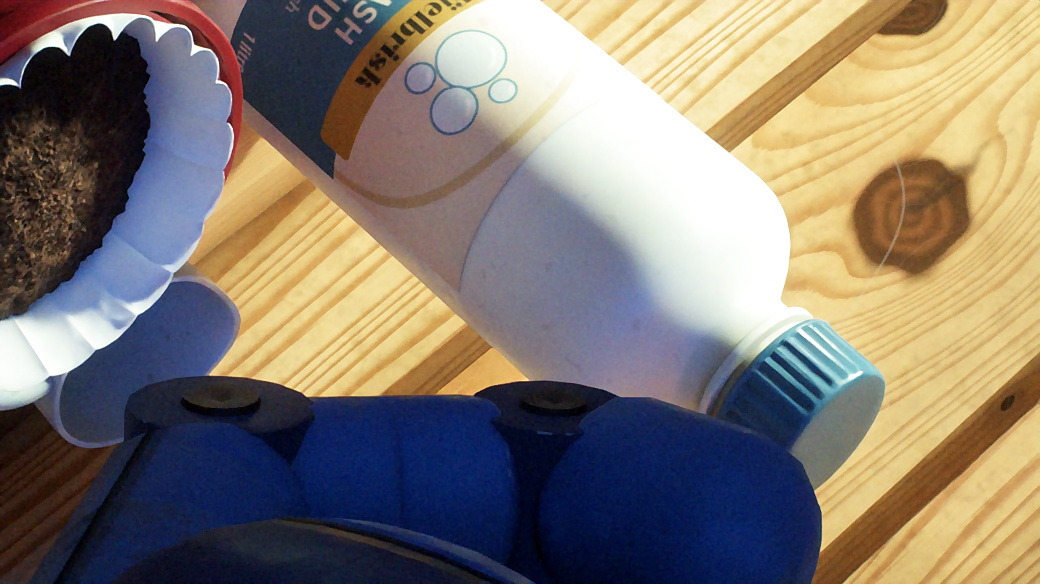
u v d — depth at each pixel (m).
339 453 0.162
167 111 0.646
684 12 0.886
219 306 0.748
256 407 0.163
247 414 0.162
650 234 0.659
